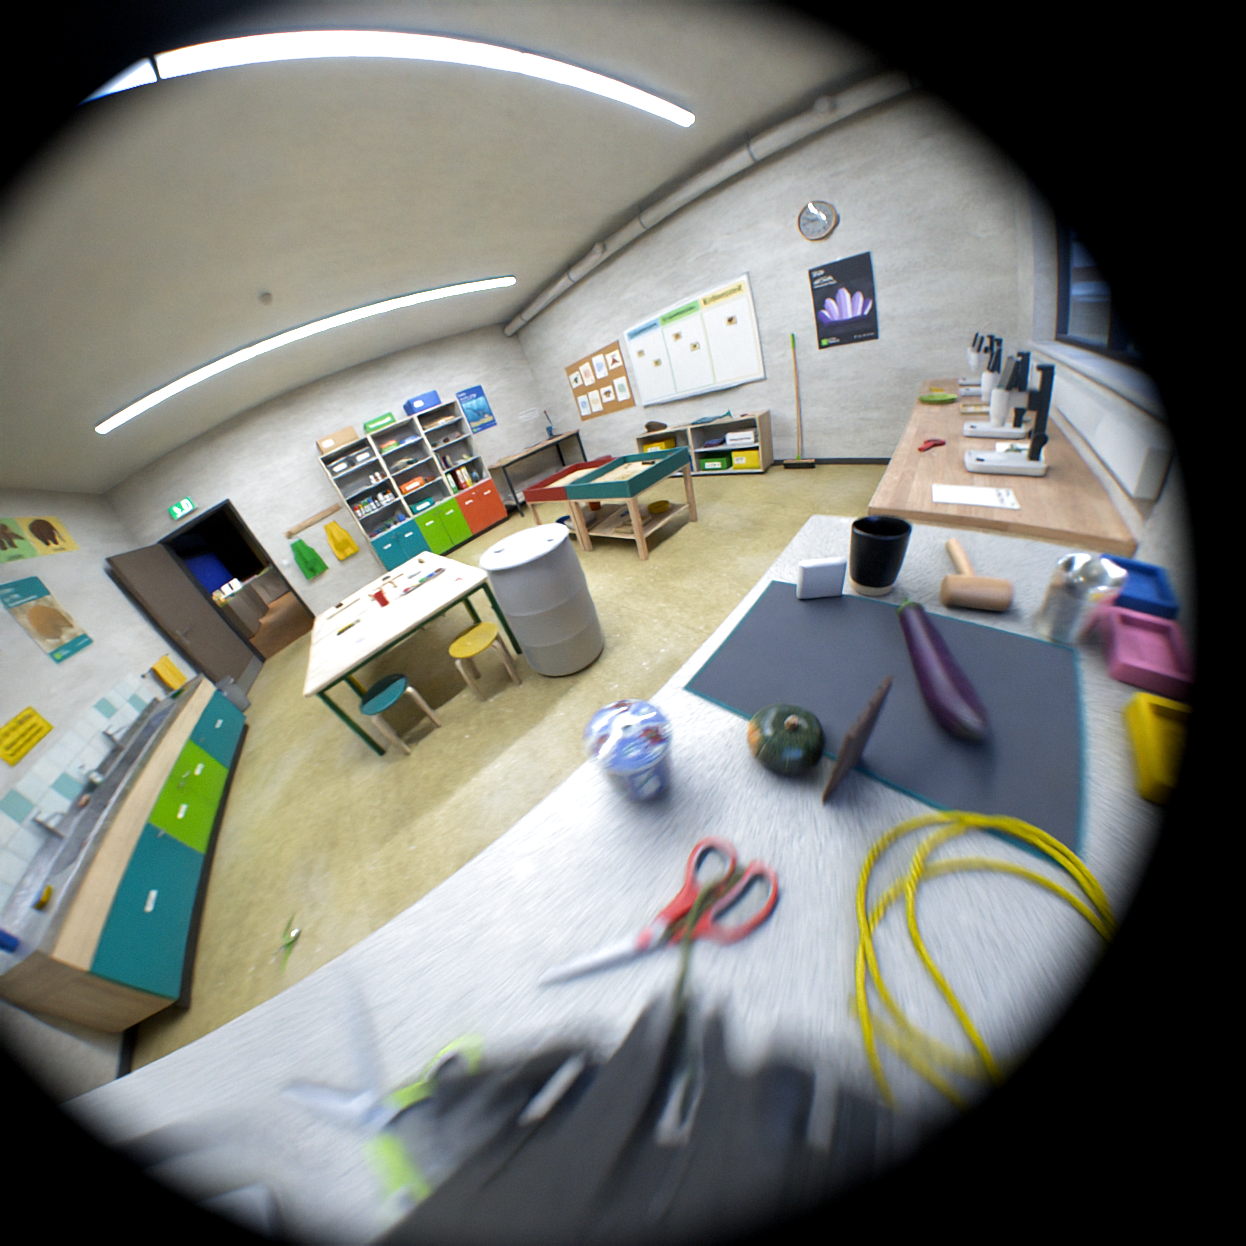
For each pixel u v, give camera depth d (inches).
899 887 6.04
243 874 51.98
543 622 59.80
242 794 74.46
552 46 24.23
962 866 5.41
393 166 44.40
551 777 50.05
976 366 38.26
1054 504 15.49
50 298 26.83
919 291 50.31
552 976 8.11
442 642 102.25
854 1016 4.45
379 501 174.40
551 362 179.61
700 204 76.18
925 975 4.22
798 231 63.05
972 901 4.72
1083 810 3.93
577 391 178.95
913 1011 3.79
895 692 10.52
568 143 50.52
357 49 17.40
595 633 65.99
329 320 93.42
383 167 43.70
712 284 93.60
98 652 72.32
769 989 5.92
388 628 66.37
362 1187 3.63
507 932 9.86
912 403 68.93
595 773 14.08
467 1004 8.14
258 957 36.85
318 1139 4.79
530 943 9.33
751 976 6.37
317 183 40.88
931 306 50.23
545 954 8.90
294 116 25.16
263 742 93.39
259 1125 4.99
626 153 57.00
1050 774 5.22
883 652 12.09
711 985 6.61
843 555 18.33
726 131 48.79
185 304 52.23
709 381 119.25
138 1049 23.24
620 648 68.76
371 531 176.81
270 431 137.06
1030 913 3.52
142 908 34.65
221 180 29.77
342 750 75.52
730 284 88.73
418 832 49.77
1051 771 5.24
